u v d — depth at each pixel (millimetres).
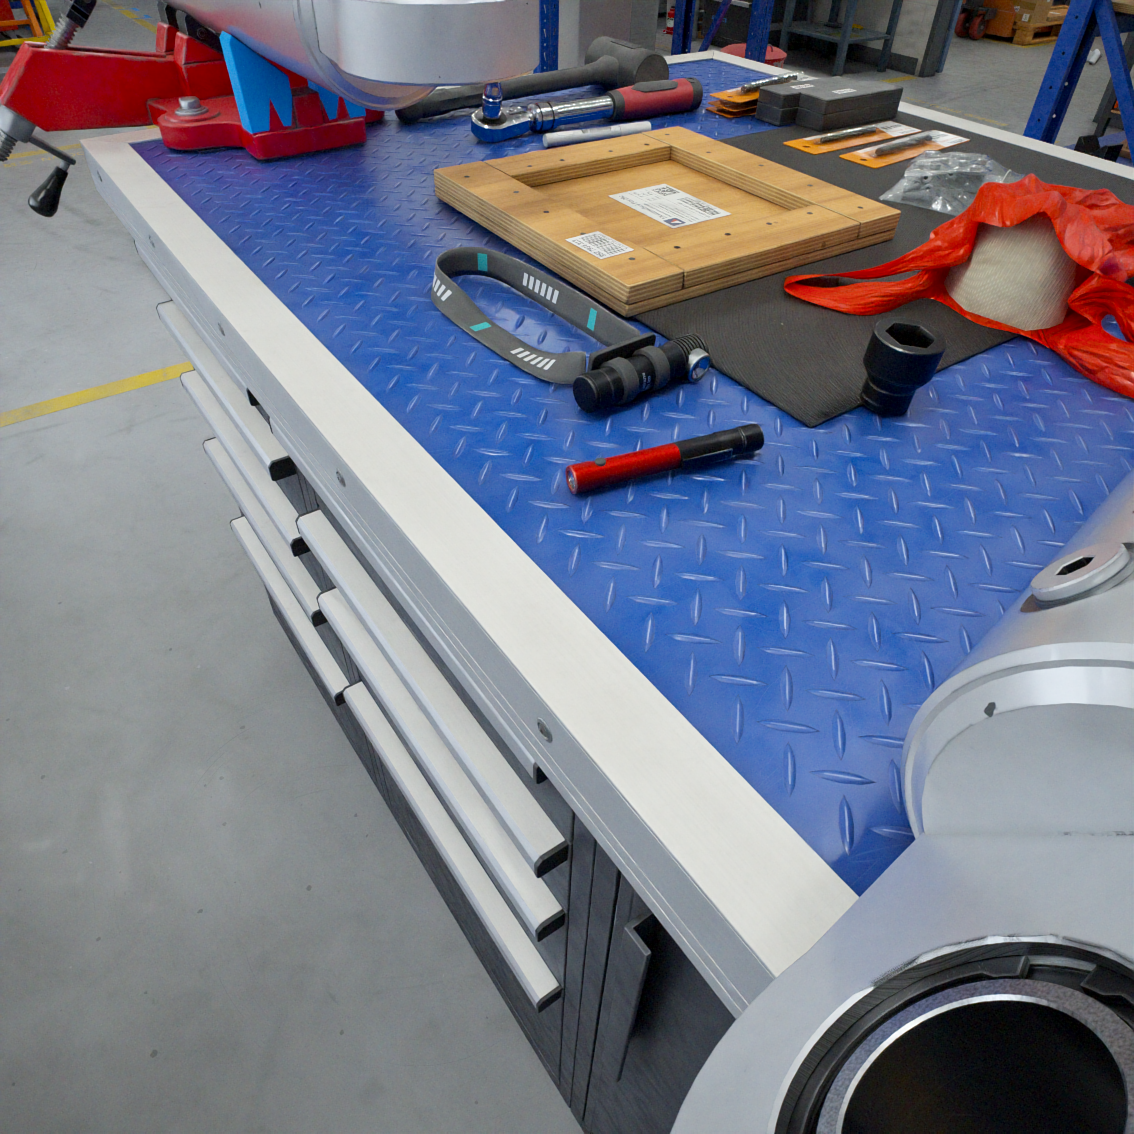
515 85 1043
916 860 248
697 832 304
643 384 521
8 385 2229
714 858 296
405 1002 1086
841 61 5106
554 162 808
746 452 483
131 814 1281
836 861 299
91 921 1155
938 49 5222
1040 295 595
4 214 3187
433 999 1090
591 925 567
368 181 844
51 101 907
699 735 336
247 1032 1054
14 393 2199
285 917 1167
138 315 2551
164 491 1892
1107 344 554
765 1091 195
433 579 415
